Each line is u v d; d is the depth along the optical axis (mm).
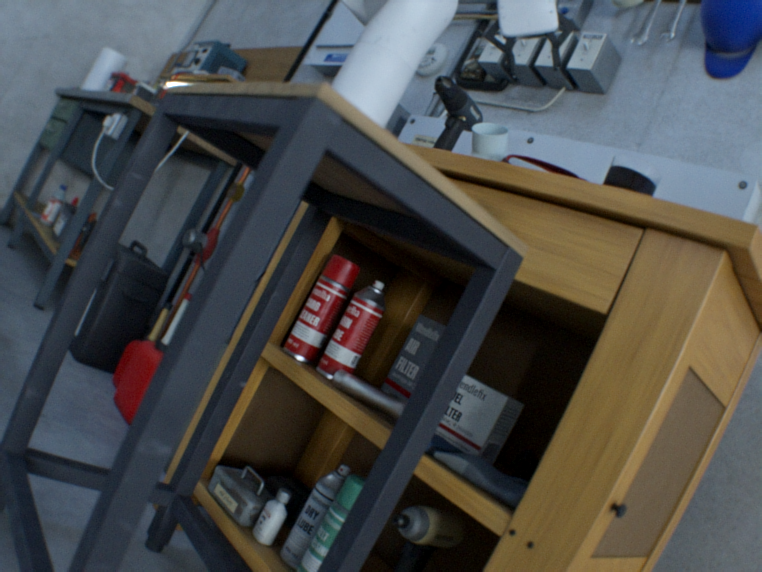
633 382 706
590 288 791
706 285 685
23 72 3225
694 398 787
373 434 944
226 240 562
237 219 562
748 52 1229
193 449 1086
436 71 1924
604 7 1571
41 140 3254
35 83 3293
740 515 956
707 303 688
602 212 811
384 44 805
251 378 1215
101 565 546
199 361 555
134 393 1649
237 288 558
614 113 1436
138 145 895
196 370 556
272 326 1107
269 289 1103
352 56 820
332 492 1031
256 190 558
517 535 729
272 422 1395
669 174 1193
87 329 1888
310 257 1114
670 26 1332
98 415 1579
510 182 916
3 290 2153
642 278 745
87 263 876
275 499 1075
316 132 561
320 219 1103
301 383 1092
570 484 711
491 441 1015
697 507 1012
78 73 3443
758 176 1143
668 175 1194
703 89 1292
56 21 3247
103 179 2221
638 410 689
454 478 824
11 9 3051
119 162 3201
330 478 1047
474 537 1155
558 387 1160
